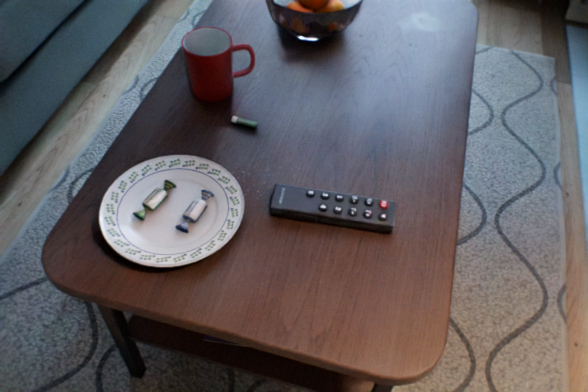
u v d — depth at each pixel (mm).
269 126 901
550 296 1205
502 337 1141
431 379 1084
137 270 717
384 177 832
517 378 1083
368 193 811
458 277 1239
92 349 1111
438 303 694
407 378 632
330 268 724
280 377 912
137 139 874
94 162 1439
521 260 1266
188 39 904
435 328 672
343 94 958
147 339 951
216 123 903
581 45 1842
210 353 936
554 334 1146
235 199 776
